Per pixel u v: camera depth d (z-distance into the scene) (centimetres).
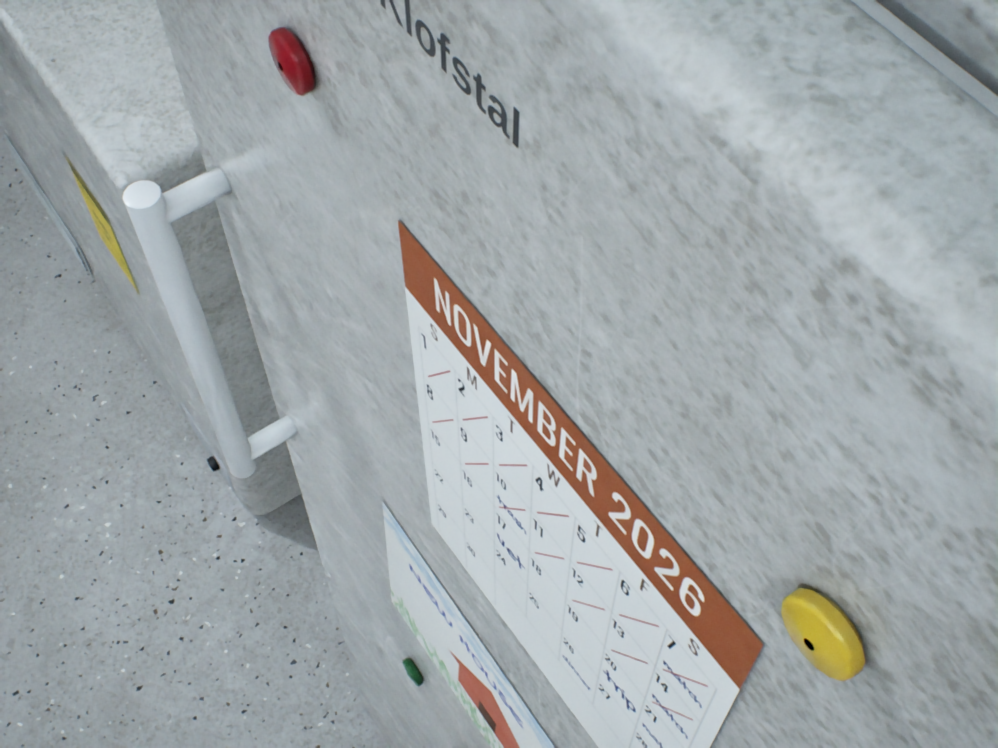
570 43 30.0
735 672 41.8
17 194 232.5
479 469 56.7
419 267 49.0
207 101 66.4
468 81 36.2
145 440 203.8
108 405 207.5
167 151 124.7
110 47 132.8
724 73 26.5
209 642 185.1
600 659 55.5
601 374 38.8
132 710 179.7
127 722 178.8
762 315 28.7
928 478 26.3
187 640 185.3
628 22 27.8
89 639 185.5
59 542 194.1
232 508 197.0
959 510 26.0
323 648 184.5
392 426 68.0
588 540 48.2
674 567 41.7
